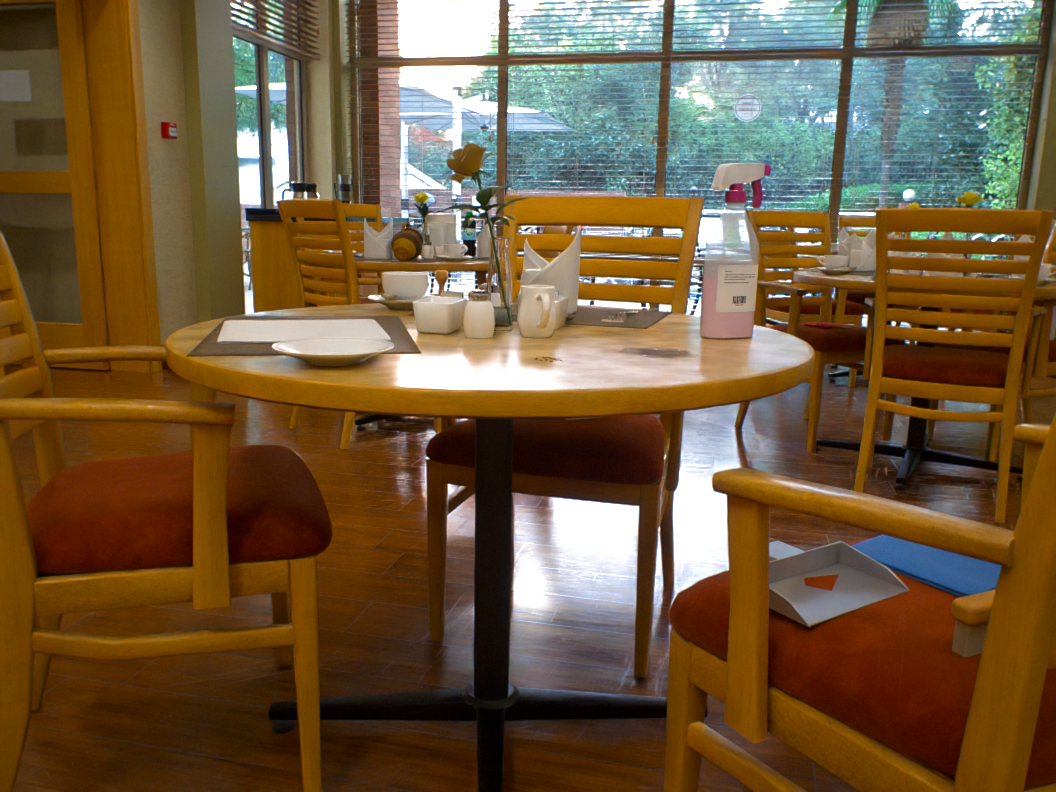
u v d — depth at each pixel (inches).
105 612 78.07
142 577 47.21
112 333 193.48
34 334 57.35
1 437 43.61
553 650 72.90
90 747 58.45
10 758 46.69
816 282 121.13
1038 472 25.98
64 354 58.74
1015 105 603.59
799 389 190.03
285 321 56.80
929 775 31.21
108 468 56.71
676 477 69.70
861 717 33.38
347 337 45.72
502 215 273.94
